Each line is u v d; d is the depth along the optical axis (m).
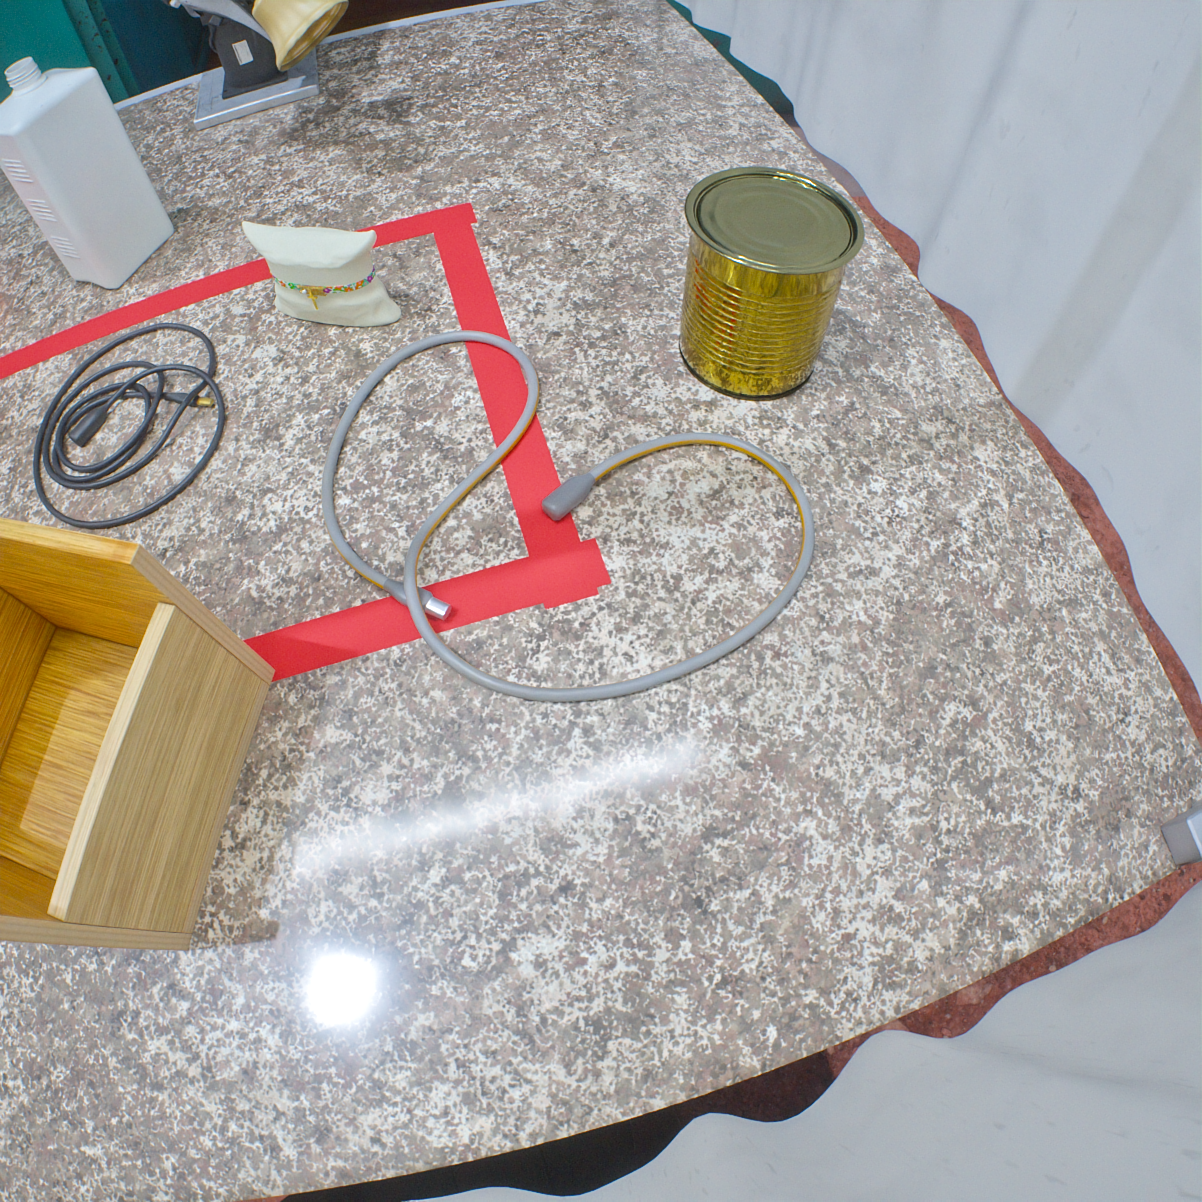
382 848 0.370
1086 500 1.339
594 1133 0.812
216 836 0.366
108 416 0.495
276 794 0.381
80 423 0.477
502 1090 0.321
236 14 0.483
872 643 0.417
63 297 0.559
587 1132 0.812
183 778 0.330
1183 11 0.249
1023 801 0.377
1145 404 0.393
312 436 0.480
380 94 0.680
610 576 0.435
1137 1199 0.114
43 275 0.577
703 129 0.638
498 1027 0.334
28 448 0.485
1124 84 0.308
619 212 0.578
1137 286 0.356
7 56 1.113
